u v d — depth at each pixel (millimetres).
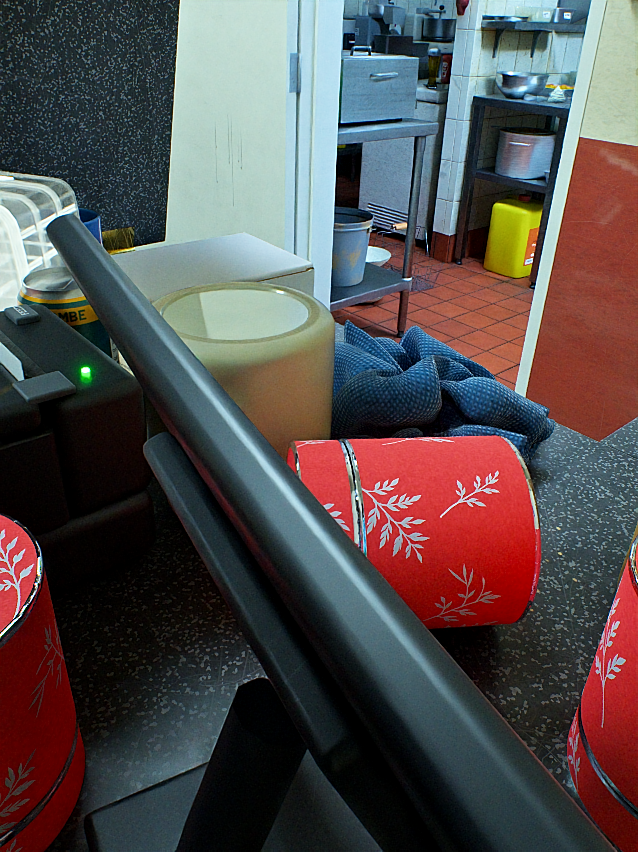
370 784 110
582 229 1516
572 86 3833
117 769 308
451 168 3740
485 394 498
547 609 401
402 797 120
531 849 56
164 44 800
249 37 1990
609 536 459
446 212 3856
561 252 1570
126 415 367
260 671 356
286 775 171
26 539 265
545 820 57
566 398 1681
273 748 164
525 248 3703
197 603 395
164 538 442
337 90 2100
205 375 123
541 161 3537
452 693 67
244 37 2002
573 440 562
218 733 325
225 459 103
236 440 106
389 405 488
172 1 776
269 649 120
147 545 414
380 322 3187
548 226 1571
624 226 1446
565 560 438
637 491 504
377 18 5519
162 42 797
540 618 395
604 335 1556
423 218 4106
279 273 689
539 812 58
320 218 2260
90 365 375
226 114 2155
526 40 3664
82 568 390
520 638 381
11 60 707
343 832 276
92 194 857
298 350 388
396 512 327
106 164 845
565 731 332
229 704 339
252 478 98
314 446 353
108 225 898
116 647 366
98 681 347
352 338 588
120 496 388
